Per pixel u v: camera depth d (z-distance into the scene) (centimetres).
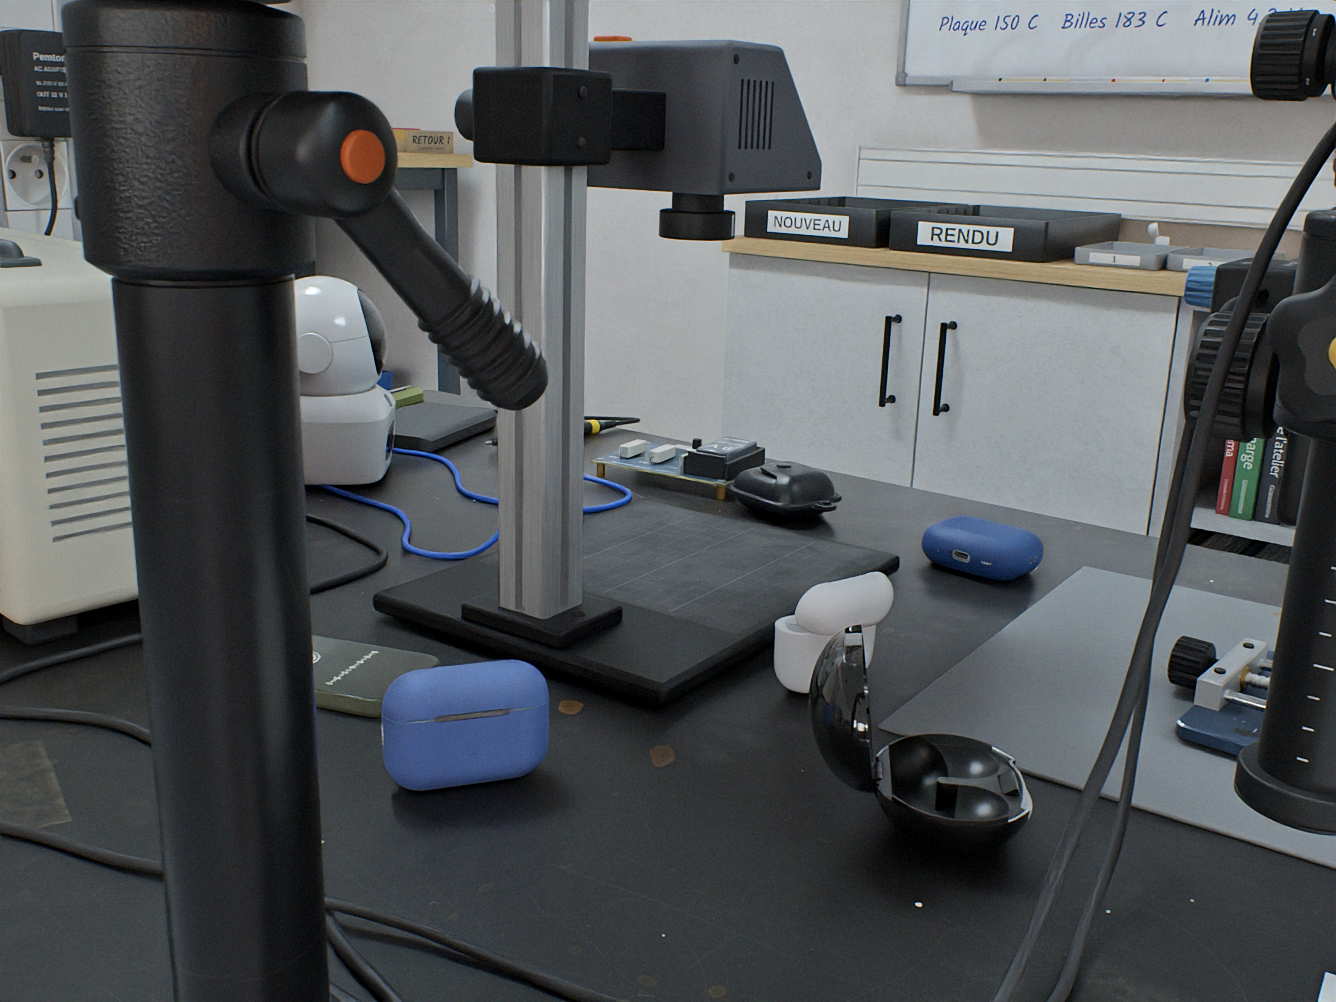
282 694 27.6
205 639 26.5
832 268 208.0
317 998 30.3
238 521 26.0
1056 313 187.3
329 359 81.5
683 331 280.9
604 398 298.5
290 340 26.3
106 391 57.3
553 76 50.7
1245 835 45.2
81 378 56.3
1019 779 45.2
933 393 201.7
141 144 23.4
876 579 54.9
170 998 35.5
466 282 25.0
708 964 37.7
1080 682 57.6
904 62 236.3
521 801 46.4
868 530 79.3
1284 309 30.9
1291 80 48.2
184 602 26.3
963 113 233.1
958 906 40.9
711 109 57.0
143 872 41.4
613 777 48.3
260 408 25.8
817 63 248.6
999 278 189.6
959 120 233.8
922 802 46.2
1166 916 40.7
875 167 240.2
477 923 39.3
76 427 56.6
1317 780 36.8
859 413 210.4
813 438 216.7
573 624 57.3
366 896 40.5
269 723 27.5
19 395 54.6
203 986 28.8
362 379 83.9
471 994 36.1
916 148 234.7
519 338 25.7
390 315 337.4
